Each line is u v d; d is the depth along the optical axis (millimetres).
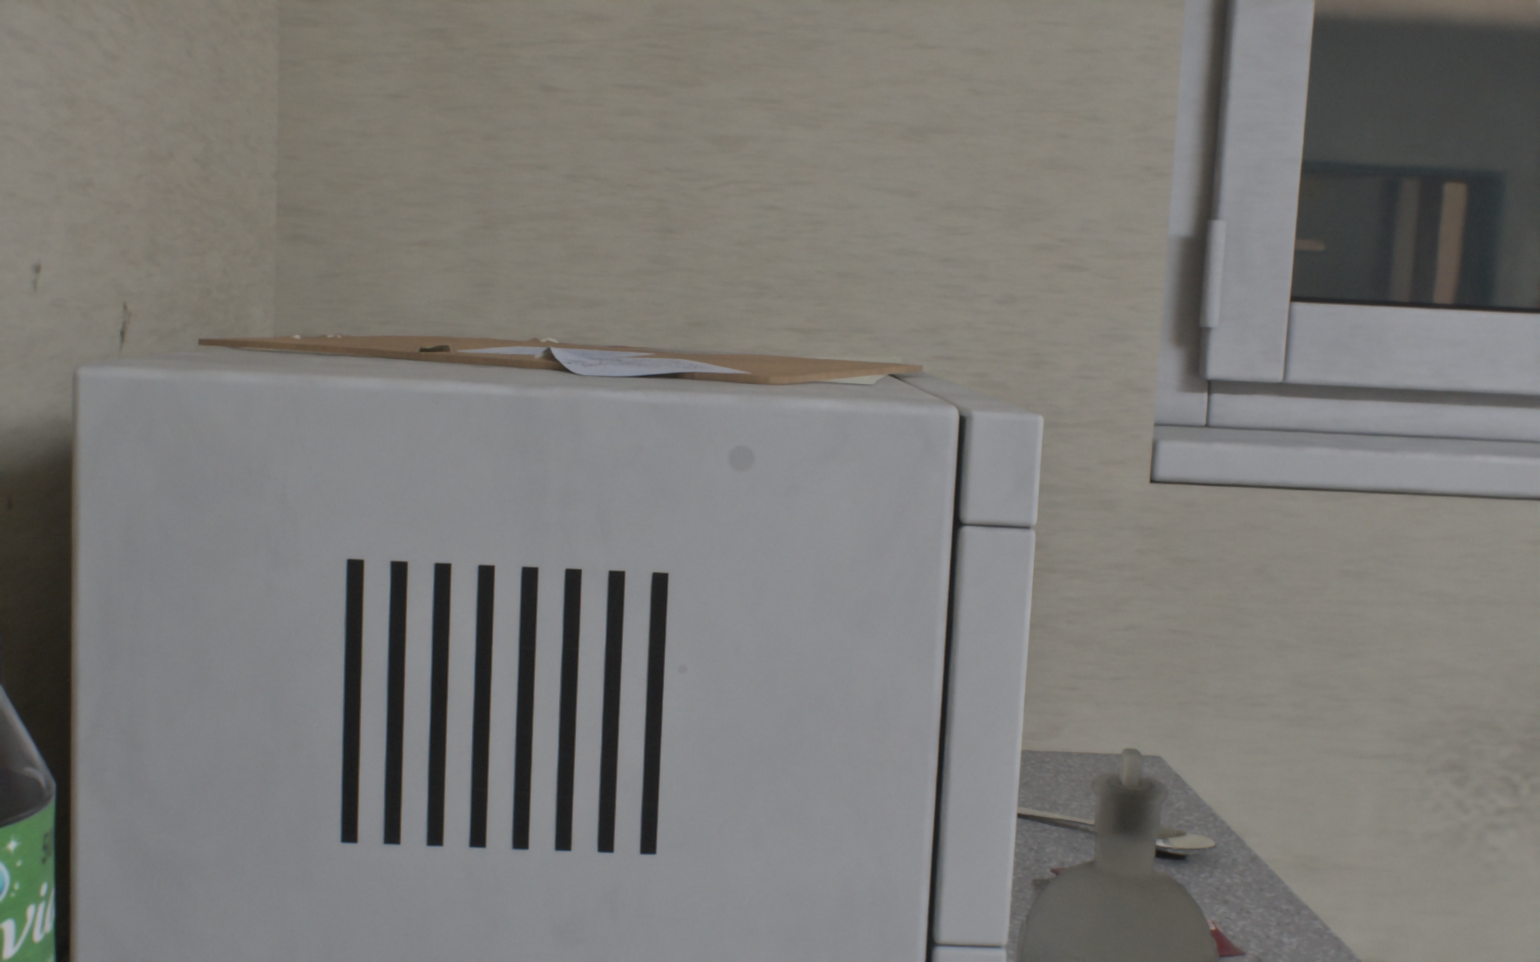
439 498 617
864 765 633
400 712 626
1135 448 1157
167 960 634
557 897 636
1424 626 1176
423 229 1128
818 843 636
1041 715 1177
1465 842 1195
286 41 1112
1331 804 1189
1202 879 920
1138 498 1161
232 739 626
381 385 613
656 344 1140
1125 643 1172
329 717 626
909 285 1140
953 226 1137
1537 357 1282
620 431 616
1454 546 1170
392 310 1133
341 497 616
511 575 621
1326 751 1185
